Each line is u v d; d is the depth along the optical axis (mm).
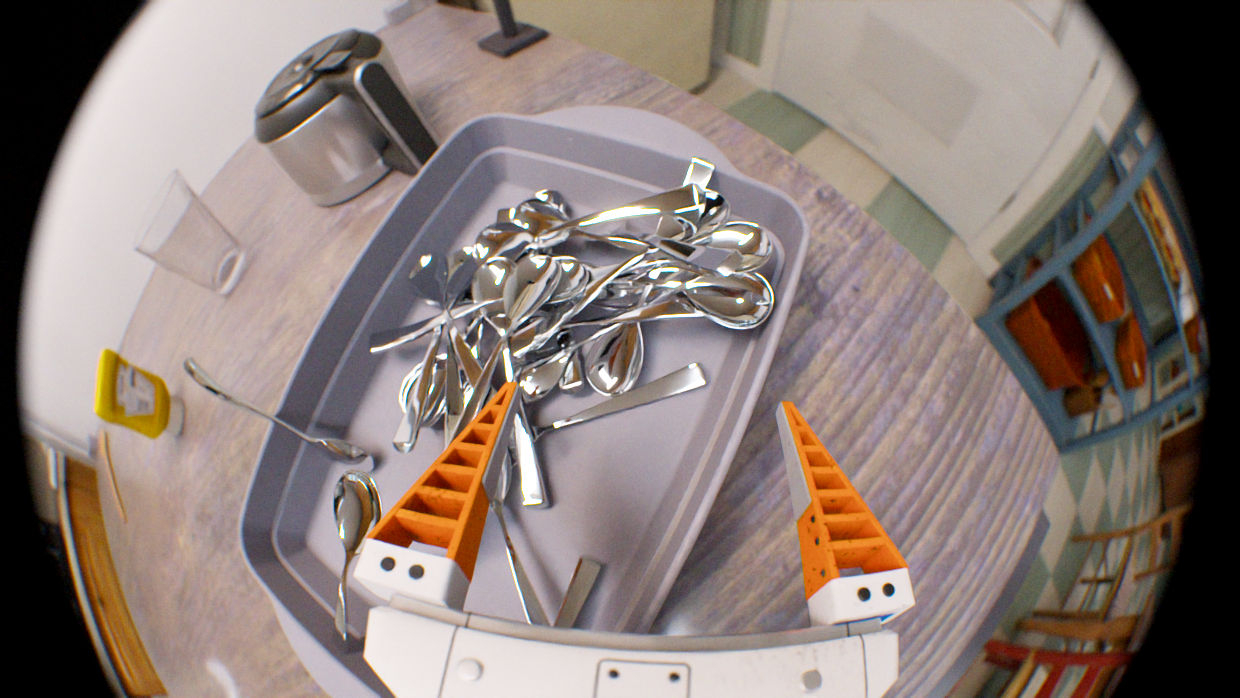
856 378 234
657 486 220
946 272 1057
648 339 245
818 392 234
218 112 321
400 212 227
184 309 314
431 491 112
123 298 312
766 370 175
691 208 202
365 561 91
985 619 171
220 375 276
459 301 256
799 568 205
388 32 443
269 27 282
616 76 332
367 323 235
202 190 391
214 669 180
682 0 870
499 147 265
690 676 73
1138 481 591
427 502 115
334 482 233
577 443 230
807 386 236
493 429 135
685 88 1237
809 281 255
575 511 219
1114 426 474
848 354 239
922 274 251
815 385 235
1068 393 748
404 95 236
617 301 250
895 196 1153
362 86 203
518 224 236
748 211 224
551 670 74
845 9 778
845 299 250
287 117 206
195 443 258
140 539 226
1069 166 459
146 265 345
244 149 403
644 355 242
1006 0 245
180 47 139
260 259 311
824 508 120
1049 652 265
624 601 185
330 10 350
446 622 86
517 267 226
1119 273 397
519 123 239
